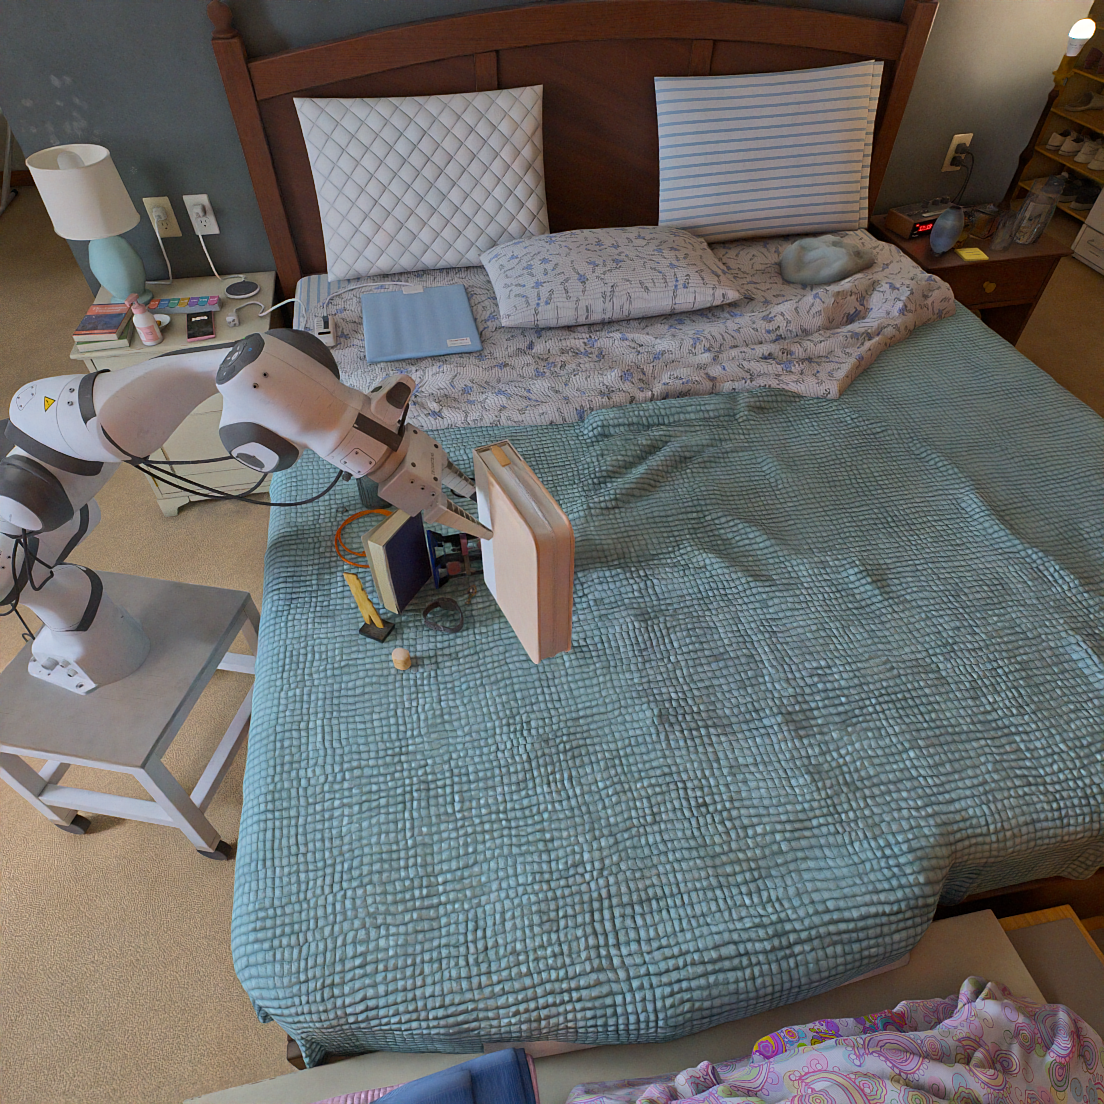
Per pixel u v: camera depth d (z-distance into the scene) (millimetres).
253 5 1907
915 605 1353
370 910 987
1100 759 1139
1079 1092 811
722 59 2160
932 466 1630
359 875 1018
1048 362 3113
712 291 1964
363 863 1029
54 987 1513
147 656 1511
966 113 2473
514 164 2094
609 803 1090
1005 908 1324
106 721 1406
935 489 1576
